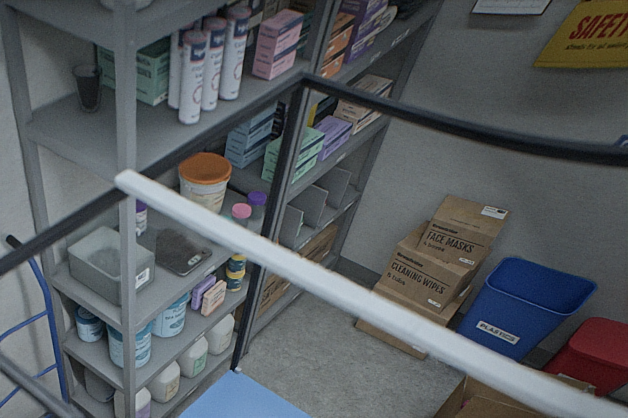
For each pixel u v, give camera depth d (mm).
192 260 2081
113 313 1947
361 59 2094
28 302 2133
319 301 3261
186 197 2203
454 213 2545
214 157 2203
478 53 2384
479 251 2512
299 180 2321
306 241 2728
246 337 2872
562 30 2158
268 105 1149
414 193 2831
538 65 2219
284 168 1367
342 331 3115
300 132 2030
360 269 3304
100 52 1680
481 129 1038
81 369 2708
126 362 2049
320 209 2671
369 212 3055
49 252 1984
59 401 686
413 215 2900
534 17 2266
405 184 2835
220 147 2483
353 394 2850
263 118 2276
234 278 2465
